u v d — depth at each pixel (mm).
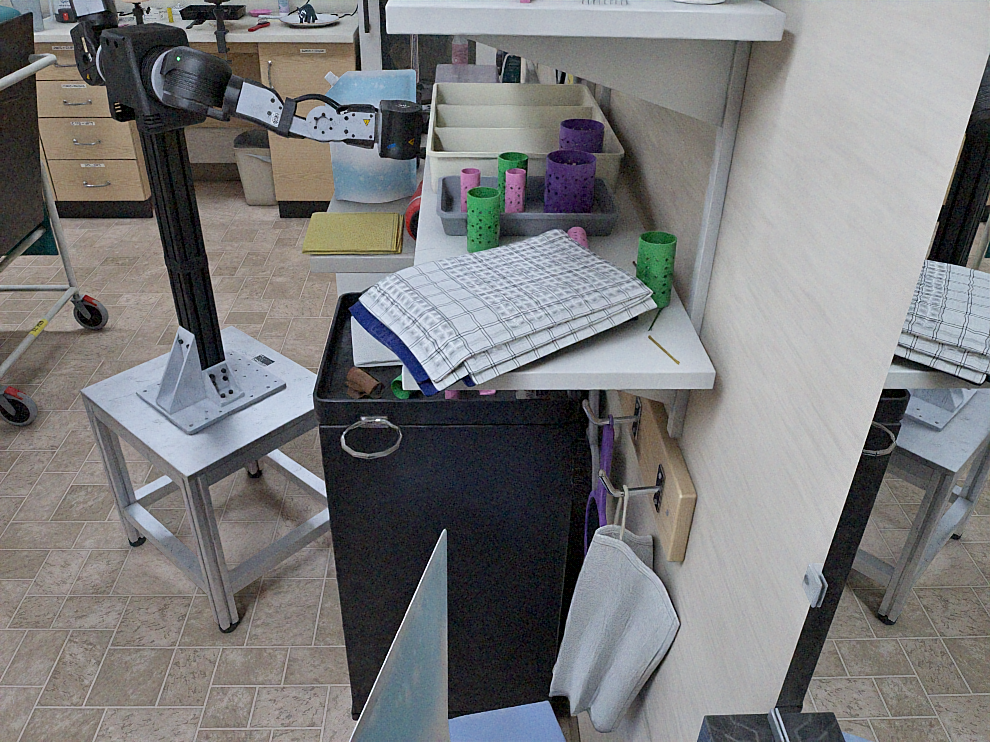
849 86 463
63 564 1978
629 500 1075
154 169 1504
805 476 526
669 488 801
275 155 3693
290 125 1361
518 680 1500
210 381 1727
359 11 3392
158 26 1409
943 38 370
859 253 453
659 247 729
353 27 3549
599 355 688
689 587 793
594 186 986
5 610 1852
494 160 984
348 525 1273
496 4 519
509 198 906
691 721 783
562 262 754
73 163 3675
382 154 1422
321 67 3491
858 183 454
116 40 1348
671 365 677
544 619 1410
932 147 381
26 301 3134
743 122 639
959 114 359
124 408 1740
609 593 897
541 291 701
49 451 2352
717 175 674
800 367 534
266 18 3562
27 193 2500
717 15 519
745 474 638
